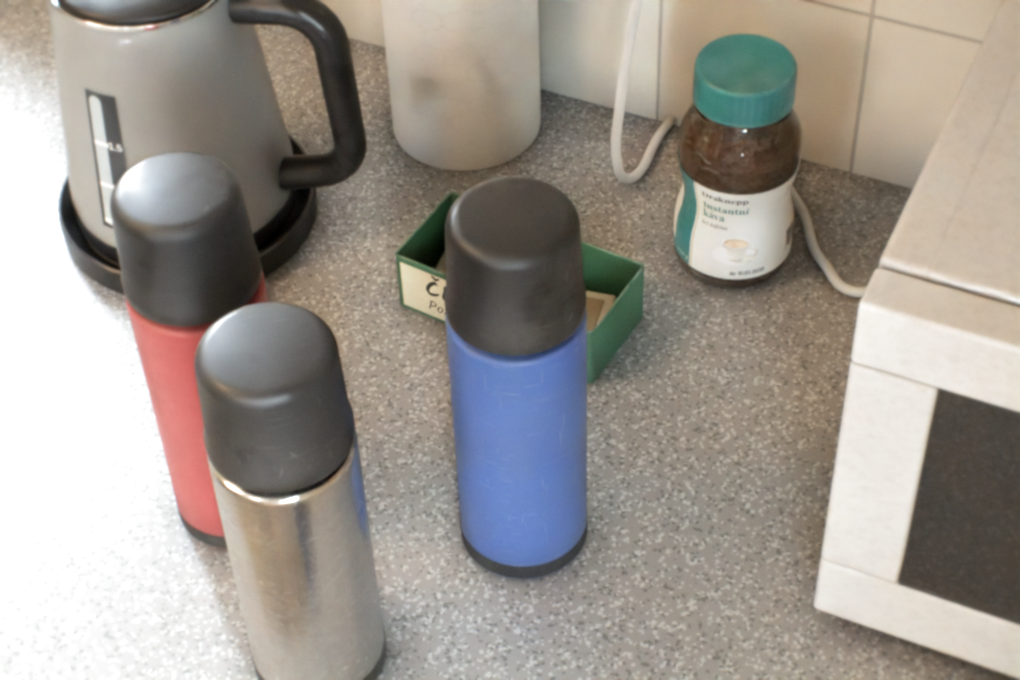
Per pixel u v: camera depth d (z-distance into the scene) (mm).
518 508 1082
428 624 1115
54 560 1155
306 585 987
